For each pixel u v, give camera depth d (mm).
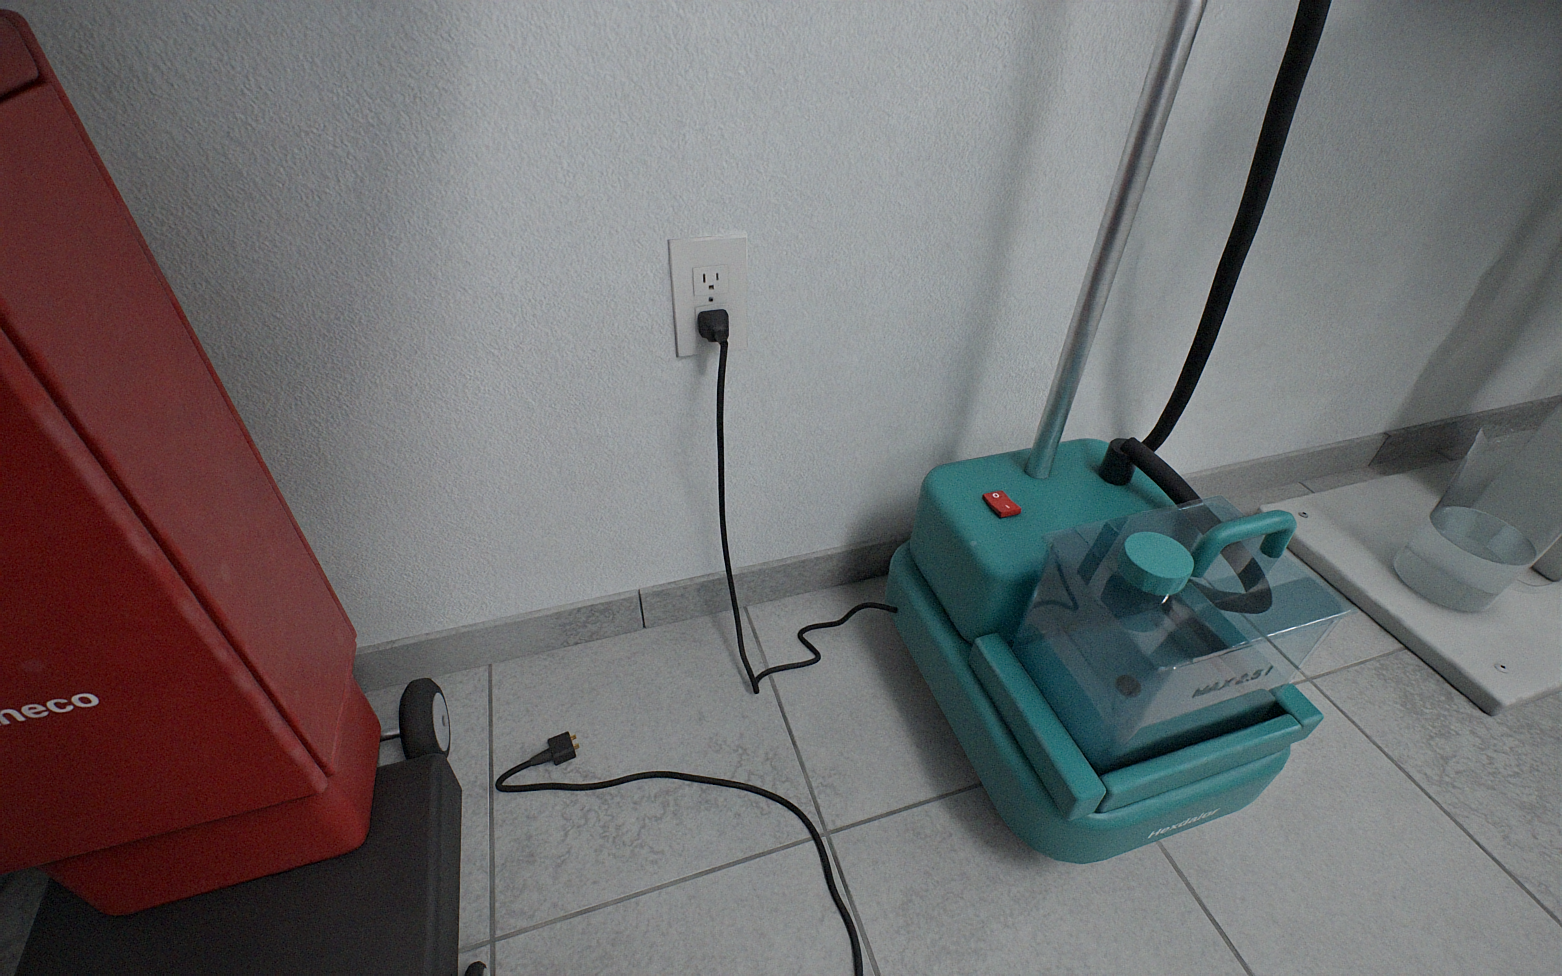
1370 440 1227
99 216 383
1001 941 677
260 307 581
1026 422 948
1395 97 809
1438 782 817
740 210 655
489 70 532
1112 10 649
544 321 662
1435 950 684
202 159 512
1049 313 845
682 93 582
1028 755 654
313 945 582
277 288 577
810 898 701
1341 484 1238
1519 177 955
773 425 819
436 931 599
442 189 570
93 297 366
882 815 768
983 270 779
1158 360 954
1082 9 640
